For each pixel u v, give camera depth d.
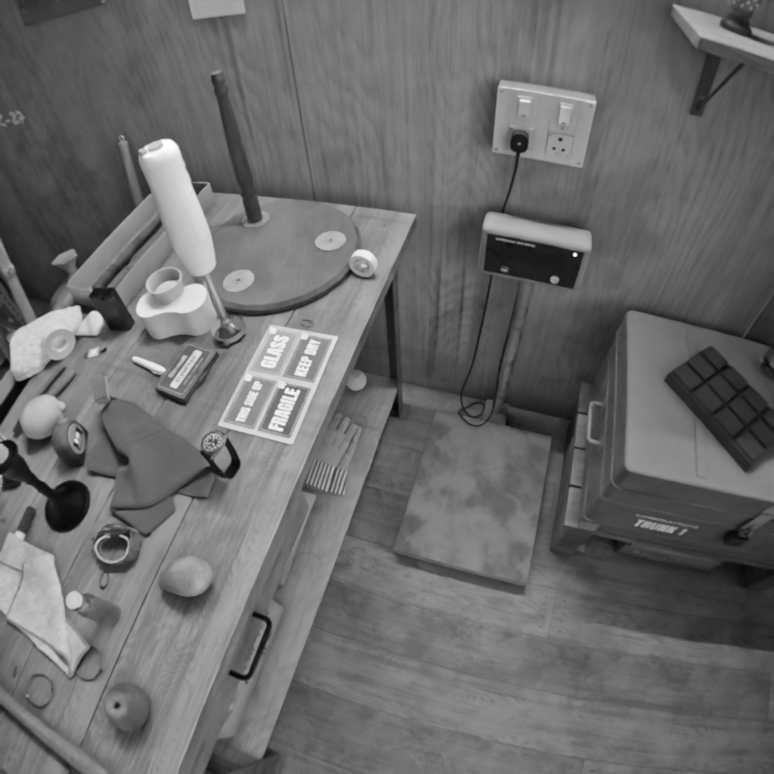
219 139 1.157
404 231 1.066
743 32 0.517
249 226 1.074
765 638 1.152
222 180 1.271
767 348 1.050
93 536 0.678
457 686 1.193
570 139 0.855
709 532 1.000
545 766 1.040
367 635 1.292
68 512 0.685
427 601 1.343
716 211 0.893
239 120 1.094
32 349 0.866
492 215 1.058
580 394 1.428
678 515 0.977
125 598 0.621
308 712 1.166
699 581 1.294
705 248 0.974
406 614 1.323
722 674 1.115
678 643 1.193
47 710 0.515
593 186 0.966
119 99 1.113
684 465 0.888
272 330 0.901
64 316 0.918
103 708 0.525
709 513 0.931
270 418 0.790
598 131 0.863
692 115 0.759
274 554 0.743
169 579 0.590
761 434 0.870
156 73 1.025
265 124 1.086
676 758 0.997
